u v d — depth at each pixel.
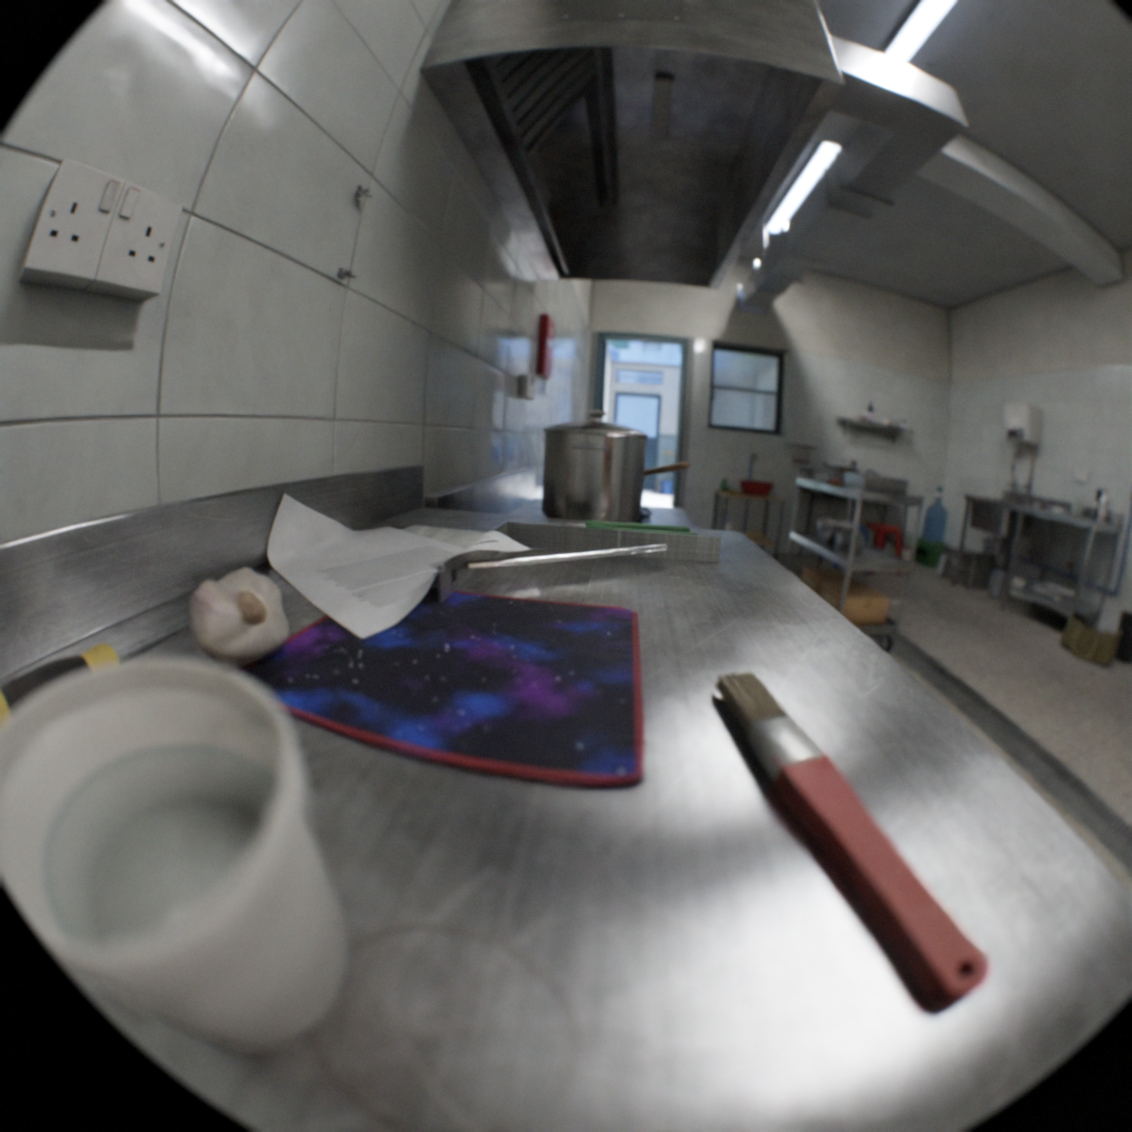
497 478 1.150
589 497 0.865
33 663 0.070
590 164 1.374
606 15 0.423
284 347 0.398
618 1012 0.056
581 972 0.068
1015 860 0.071
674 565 0.488
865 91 0.864
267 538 0.348
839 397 3.905
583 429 0.841
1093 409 1.798
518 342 1.498
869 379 3.854
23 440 0.084
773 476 4.064
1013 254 2.053
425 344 0.786
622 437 0.862
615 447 0.859
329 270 0.447
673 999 0.059
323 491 0.444
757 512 4.125
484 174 0.872
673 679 0.239
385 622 0.268
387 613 0.283
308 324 0.434
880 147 1.166
